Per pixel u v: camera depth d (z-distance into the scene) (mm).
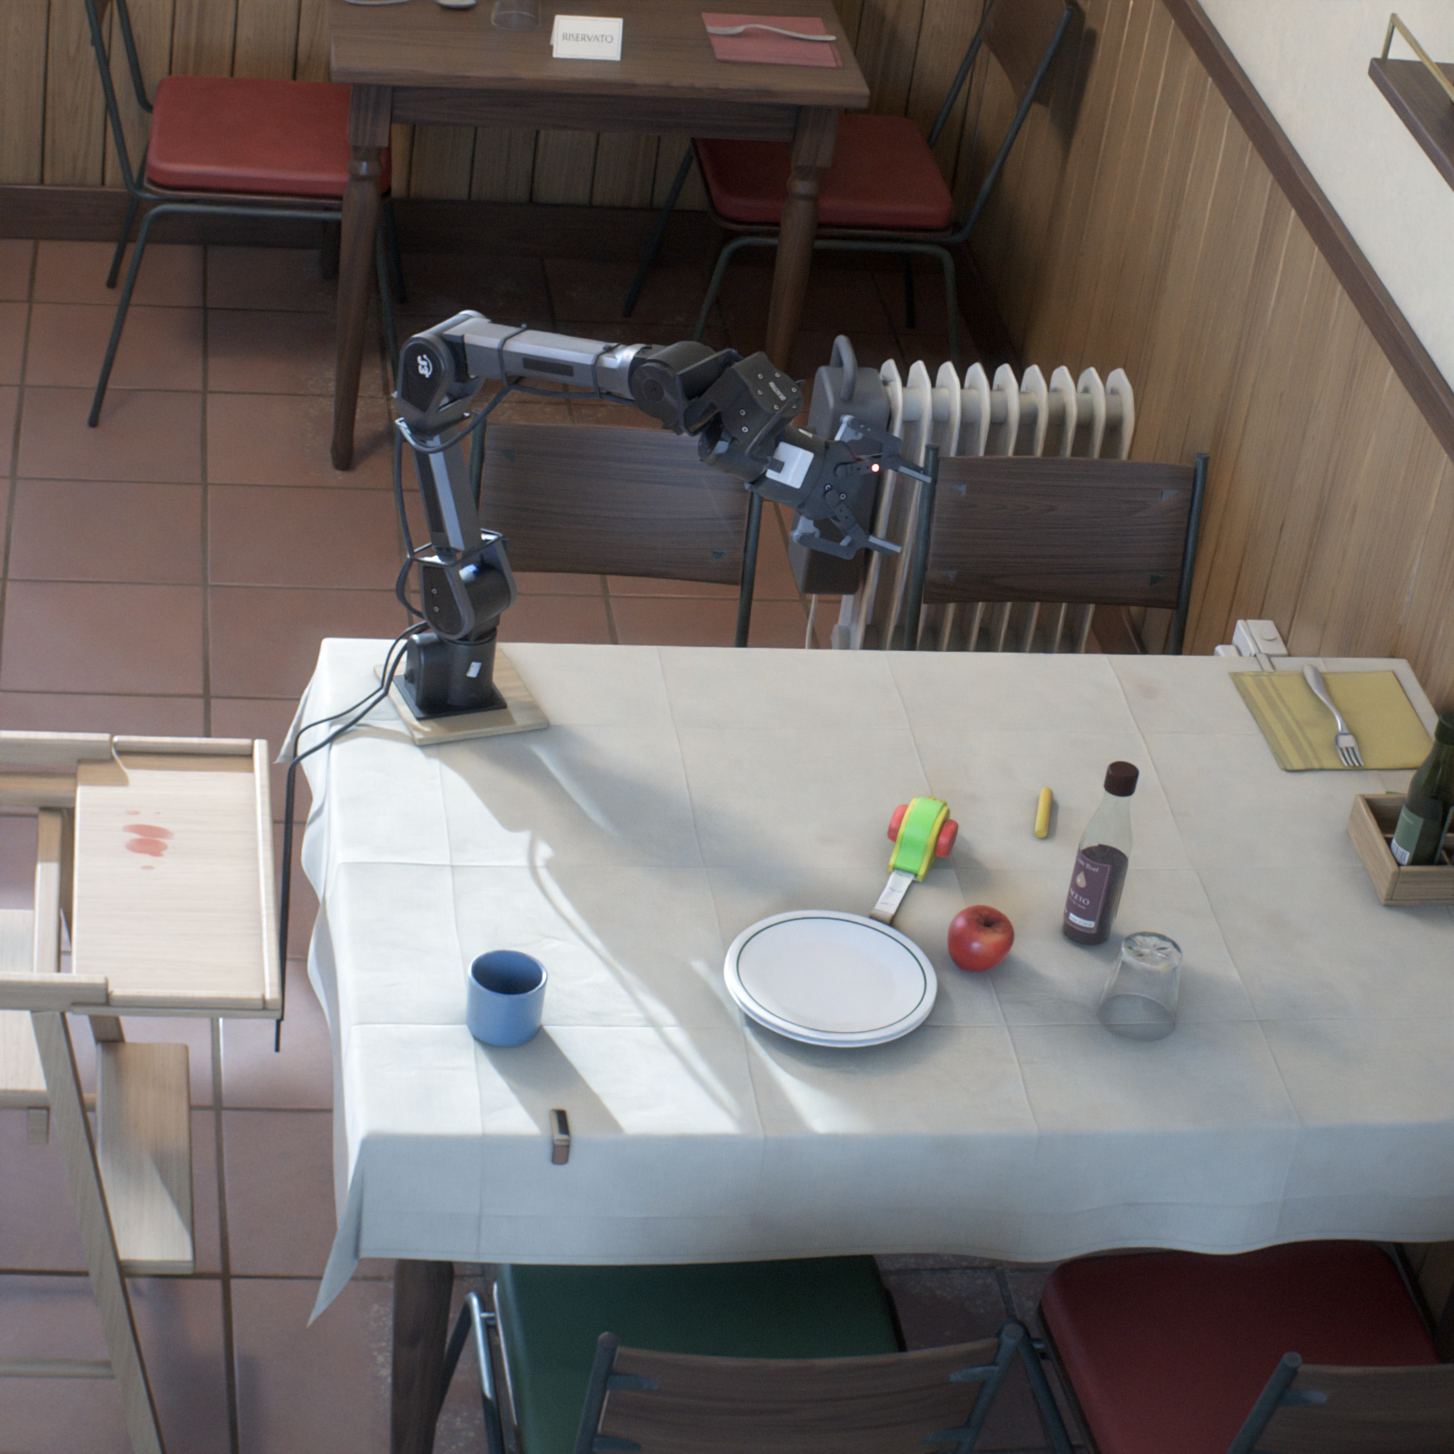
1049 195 5625
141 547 5044
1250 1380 3195
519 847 3317
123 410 5391
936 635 4813
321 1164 3917
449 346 3305
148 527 5096
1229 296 4695
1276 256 4505
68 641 4793
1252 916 3394
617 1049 3069
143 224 5198
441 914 3204
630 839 3357
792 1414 2721
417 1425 3191
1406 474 4022
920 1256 3939
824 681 3661
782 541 5338
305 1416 3550
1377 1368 2750
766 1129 3001
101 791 3313
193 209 5201
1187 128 4904
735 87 5044
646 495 3996
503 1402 3622
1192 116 4882
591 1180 2978
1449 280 3909
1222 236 4734
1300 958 3342
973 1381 2750
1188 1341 3234
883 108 6058
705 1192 3008
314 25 5765
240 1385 3574
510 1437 3576
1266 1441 2818
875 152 5594
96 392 5308
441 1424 3575
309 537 5141
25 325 5590
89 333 5596
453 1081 2993
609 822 3377
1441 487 3915
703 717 3567
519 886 3262
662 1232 3017
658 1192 2997
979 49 6032
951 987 3224
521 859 3301
